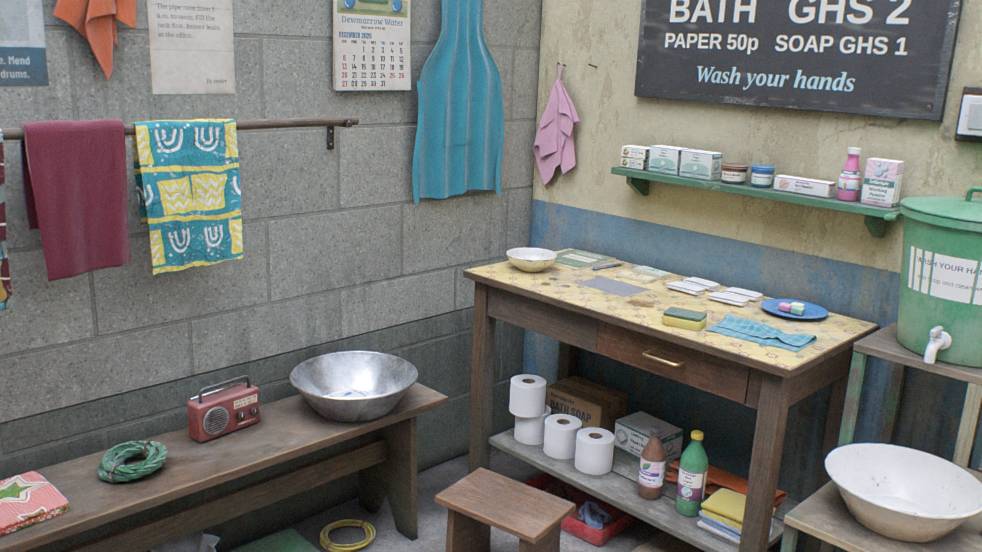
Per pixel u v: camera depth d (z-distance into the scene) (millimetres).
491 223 2812
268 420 2195
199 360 2157
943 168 1954
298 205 2267
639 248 2623
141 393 2064
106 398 2005
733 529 2057
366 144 2382
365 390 2301
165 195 1900
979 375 1668
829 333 2022
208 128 1944
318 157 2279
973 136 1884
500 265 2549
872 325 2098
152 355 2063
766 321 2097
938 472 1827
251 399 2139
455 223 2695
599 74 2629
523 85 2778
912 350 1788
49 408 1912
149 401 2083
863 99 2036
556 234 2865
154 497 1806
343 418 2183
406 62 2395
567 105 2693
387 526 2501
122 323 1992
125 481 1861
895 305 2083
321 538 2397
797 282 2262
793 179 2144
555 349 2956
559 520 2107
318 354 2422
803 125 2182
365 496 2571
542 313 2323
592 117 2676
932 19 1896
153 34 1895
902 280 1812
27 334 1844
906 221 1778
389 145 2440
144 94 1912
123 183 1820
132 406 2054
